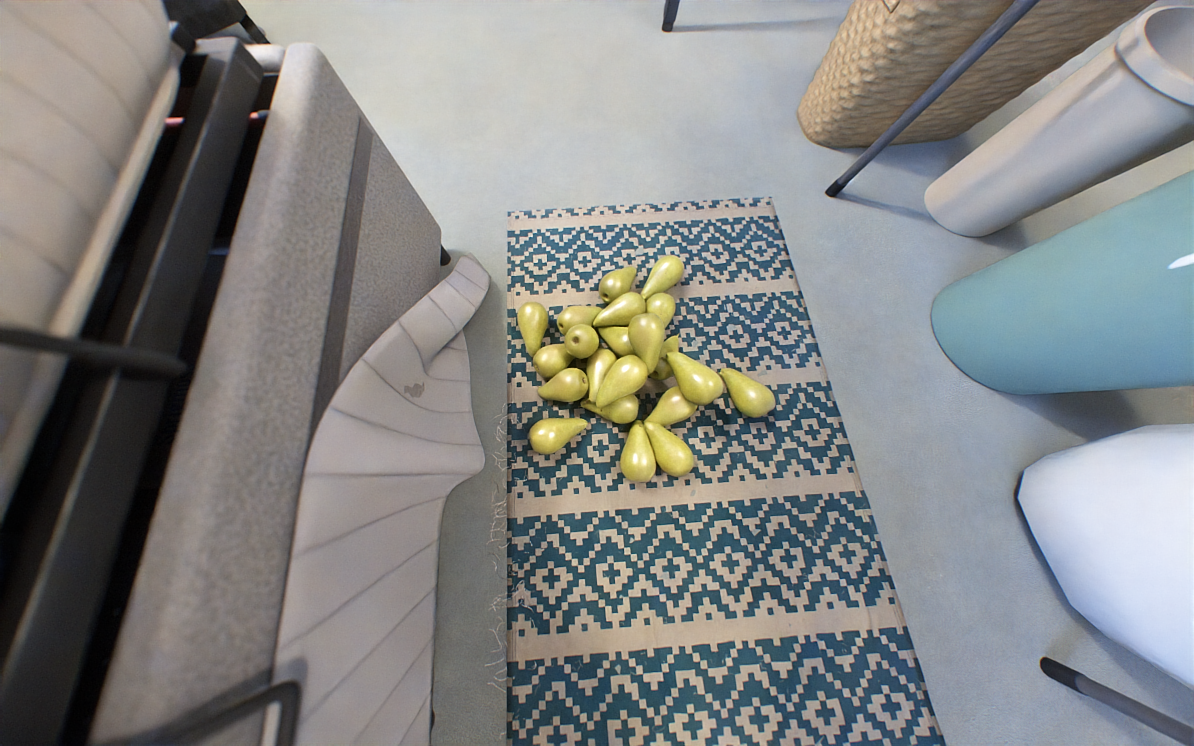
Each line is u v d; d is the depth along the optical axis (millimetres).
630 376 419
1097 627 408
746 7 843
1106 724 398
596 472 485
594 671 412
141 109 196
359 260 331
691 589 439
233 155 251
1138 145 420
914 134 668
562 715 398
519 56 781
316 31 809
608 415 467
